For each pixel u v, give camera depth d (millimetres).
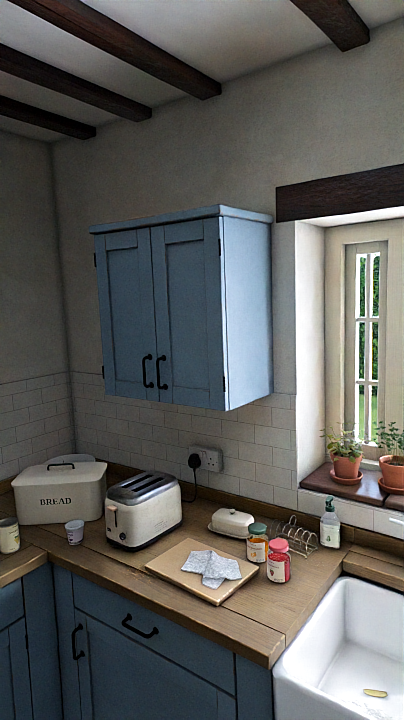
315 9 1247
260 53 1528
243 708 1289
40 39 1405
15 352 2231
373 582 1654
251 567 1502
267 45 1482
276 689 1174
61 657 1788
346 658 1471
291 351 1712
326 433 1952
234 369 1546
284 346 1726
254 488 1883
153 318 1647
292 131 1599
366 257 1811
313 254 1772
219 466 1943
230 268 1495
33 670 1712
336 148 1522
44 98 1807
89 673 1696
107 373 1827
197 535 1744
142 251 1634
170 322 1616
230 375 1529
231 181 1761
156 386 1684
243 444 1885
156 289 1620
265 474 1843
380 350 1821
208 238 1466
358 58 1451
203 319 1532
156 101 1865
